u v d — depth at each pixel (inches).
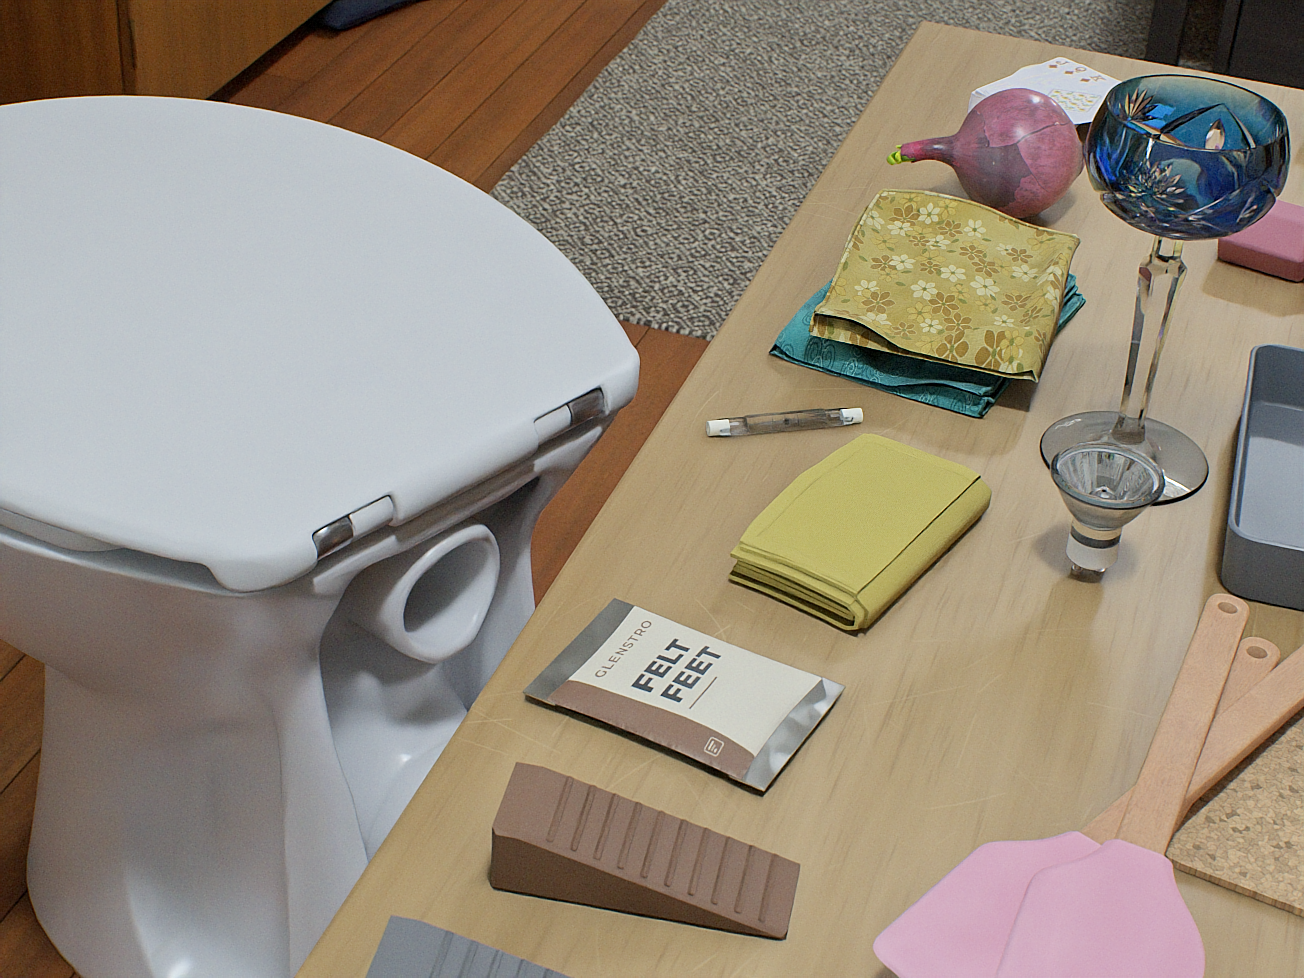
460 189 65.05
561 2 135.63
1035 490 41.91
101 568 52.11
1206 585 39.71
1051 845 32.20
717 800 34.35
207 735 63.13
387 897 32.26
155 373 55.77
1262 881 33.32
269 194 63.83
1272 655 37.26
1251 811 34.59
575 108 122.90
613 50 130.12
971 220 47.76
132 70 108.78
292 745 57.40
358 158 66.18
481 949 30.23
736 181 116.61
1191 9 139.92
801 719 35.73
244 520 51.26
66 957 69.60
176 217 62.31
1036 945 29.71
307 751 57.12
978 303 45.24
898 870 33.31
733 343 45.74
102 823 65.87
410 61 127.25
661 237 111.05
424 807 33.86
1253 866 33.58
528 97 124.16
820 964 31.65
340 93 123.21
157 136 66.46
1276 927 32.77
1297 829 34.31
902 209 48.06
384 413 55.13
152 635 55.08
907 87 56.74
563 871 32.01
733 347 45.61
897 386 44.51
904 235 47.24
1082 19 137.54
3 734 78.32
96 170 64.37
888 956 30.33
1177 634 38.48
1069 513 41.34
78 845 67.30
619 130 120.91
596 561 39.28
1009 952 29.70
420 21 132.04
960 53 58.73
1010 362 43.47
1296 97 57.60
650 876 31.94
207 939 66.86
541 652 37.09
